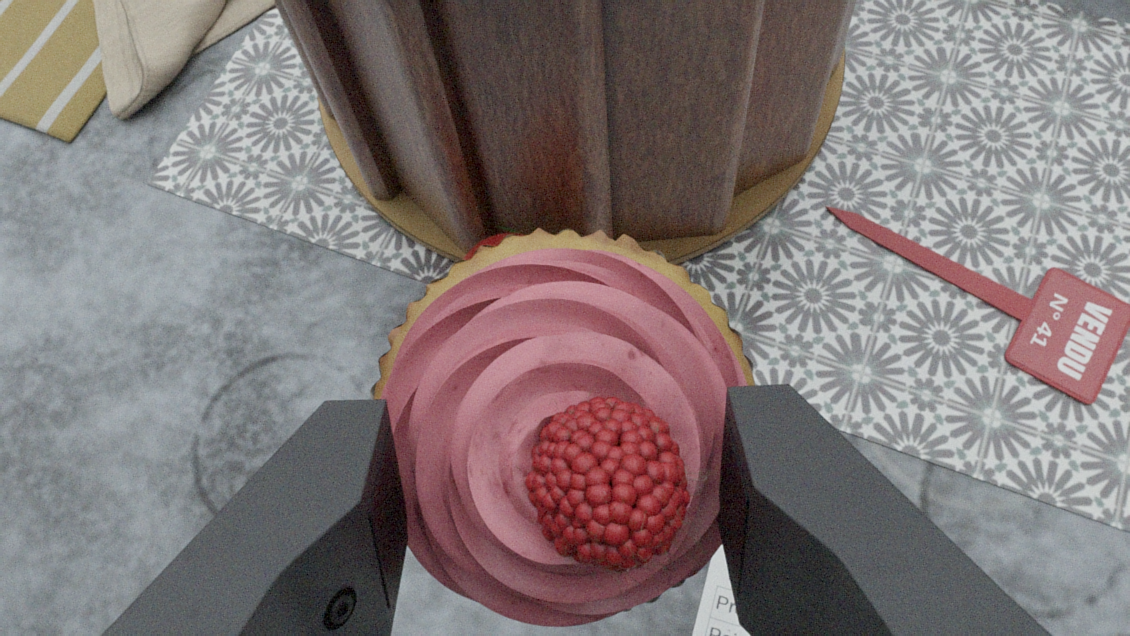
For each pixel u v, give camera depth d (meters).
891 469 0.405
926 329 0.431
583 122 0.337
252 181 0.493
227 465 0.428
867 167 0.470
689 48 0.322
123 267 0.477
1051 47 0.493
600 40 0.303
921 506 0.398
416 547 0.135
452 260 0.464
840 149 0.475
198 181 0.495
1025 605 0.378
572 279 0.138
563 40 0.297
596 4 0.286
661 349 0.129
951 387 0.418
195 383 0.446
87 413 0.444
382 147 0.434
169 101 0.521
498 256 0.146
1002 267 0.441
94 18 0.550
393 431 0.136
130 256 0.480
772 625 0.112
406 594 0.398
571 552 0.105
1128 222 0.447
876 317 0.435
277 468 0.111
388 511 0.120
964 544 0.390
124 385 0.449
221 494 0.422
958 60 0.494
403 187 0.463
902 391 0.419
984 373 0.420
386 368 0.146
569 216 0.404
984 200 0.457
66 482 0.430
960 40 0.499
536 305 0.126
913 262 0.445
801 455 0.110
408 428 0.129
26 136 0.518
